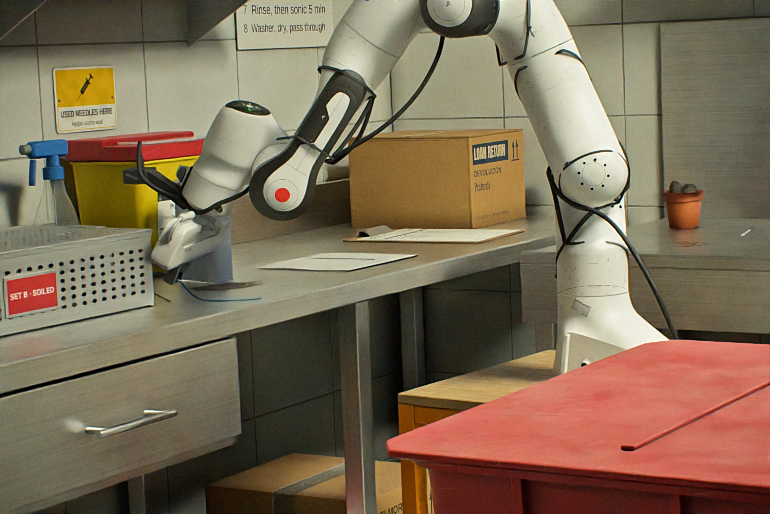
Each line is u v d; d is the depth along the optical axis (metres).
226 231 3.090
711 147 3.975
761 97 3.903
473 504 0.970
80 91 3.476
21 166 3.353
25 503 2.523
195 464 3.803
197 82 3.778
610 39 4.088
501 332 4.320
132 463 2.710
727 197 3.968
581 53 4.129
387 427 4.425
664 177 4.040
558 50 2.826
